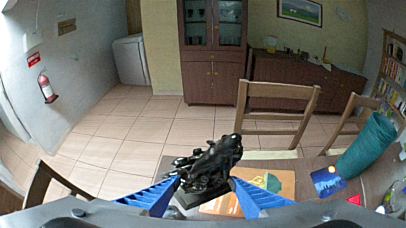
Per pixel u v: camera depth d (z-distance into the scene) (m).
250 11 1.416
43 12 0.601
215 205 0.409
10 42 0.369
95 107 2.145
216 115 1.943
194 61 1.610
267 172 0.501
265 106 1.810
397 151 0.393
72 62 1.561
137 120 1.885
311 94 0.712
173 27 1.648
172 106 2.112
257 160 0.552
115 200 0.070
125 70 2.480
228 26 1.590
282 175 0.483
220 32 1.656
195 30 1.660
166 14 1.520
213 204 0.413
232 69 1.634
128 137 1.647
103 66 2.291
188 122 1.846
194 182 0.149
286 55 1.538
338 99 1.597
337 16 1.124
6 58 0.417
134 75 2.495
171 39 1.766
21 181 0.784
